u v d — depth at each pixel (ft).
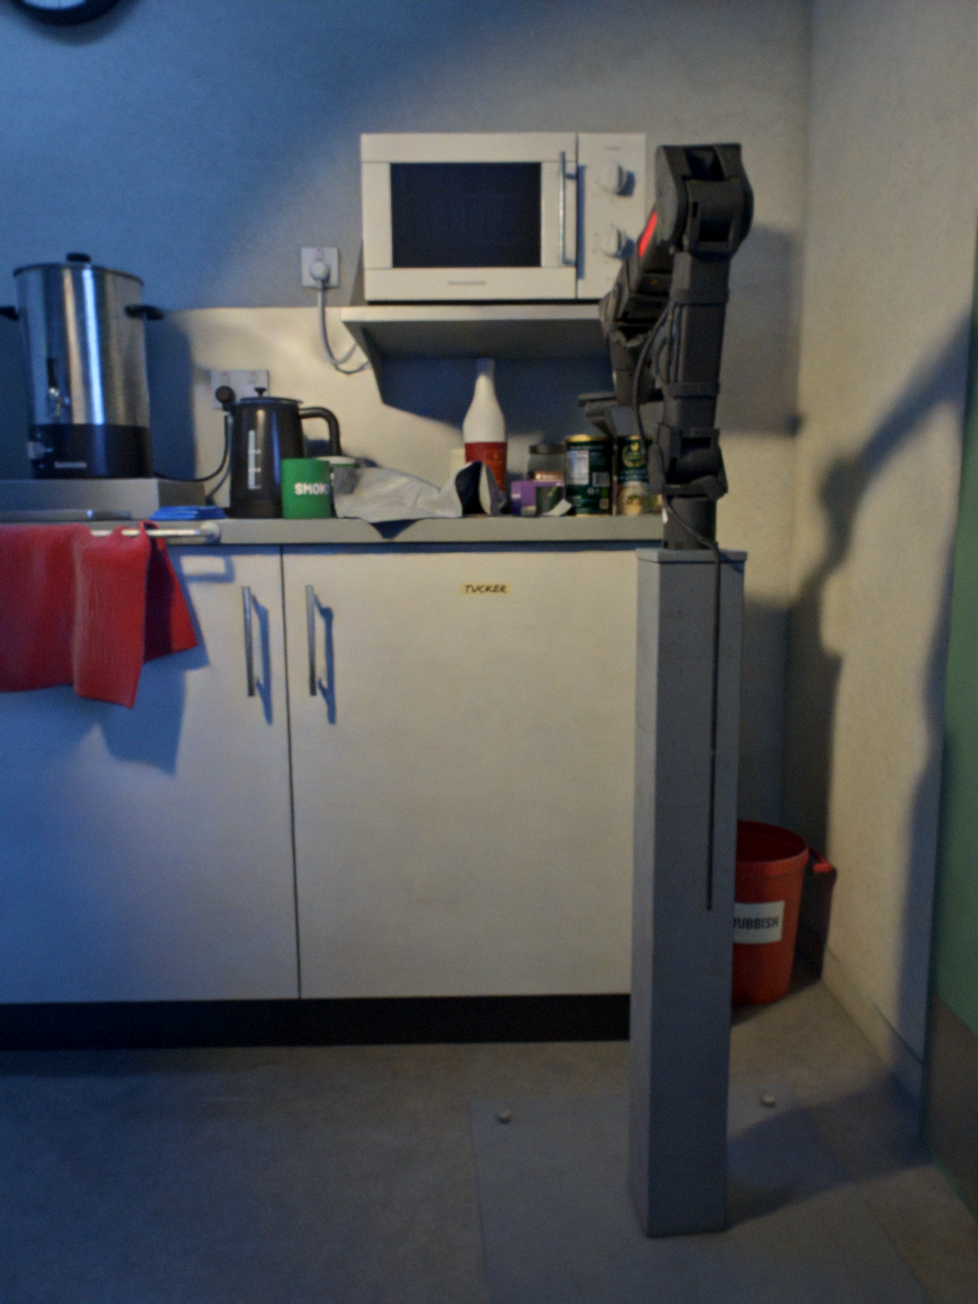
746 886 5.676
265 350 6.459
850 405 5.655
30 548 4.484
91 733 4.937
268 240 6.384
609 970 5.171
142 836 5.024
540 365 6.497
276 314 6.424
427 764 4.985
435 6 6.180
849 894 5.755
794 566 6.665
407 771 4.989
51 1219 4.143
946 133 4.491
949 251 4.475
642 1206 4.004
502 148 5.069
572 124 6.299
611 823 5.046
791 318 6.503
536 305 5.333
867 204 5.384
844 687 5.795
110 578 4.473
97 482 5.446
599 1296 3.660
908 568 4.930
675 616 3.565
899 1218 4.100
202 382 6.485
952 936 4.189
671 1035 3.822
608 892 5.104
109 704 4.915
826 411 6.036
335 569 4.825
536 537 4.742
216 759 4.966
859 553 5.549
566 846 5.062
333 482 5.195
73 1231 4.072
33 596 4.512
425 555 4.821
